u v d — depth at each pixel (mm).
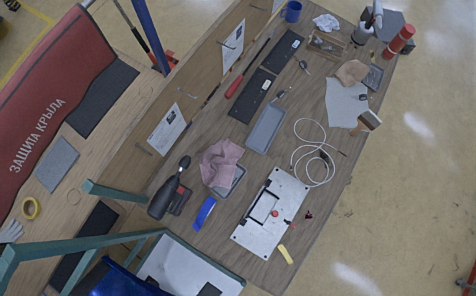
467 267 1701
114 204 1632
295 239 985
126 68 1206
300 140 1094
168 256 1591
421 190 1901
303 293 1704
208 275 1562
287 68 1187
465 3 2578
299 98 1146
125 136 624
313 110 1131
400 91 2147
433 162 1966
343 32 1256
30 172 733
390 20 2167
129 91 1175
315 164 1066
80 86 775
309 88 1160
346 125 1113
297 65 1193
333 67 1194
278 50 1210
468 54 2317
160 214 781
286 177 1029
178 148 1082
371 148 1998
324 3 2413
